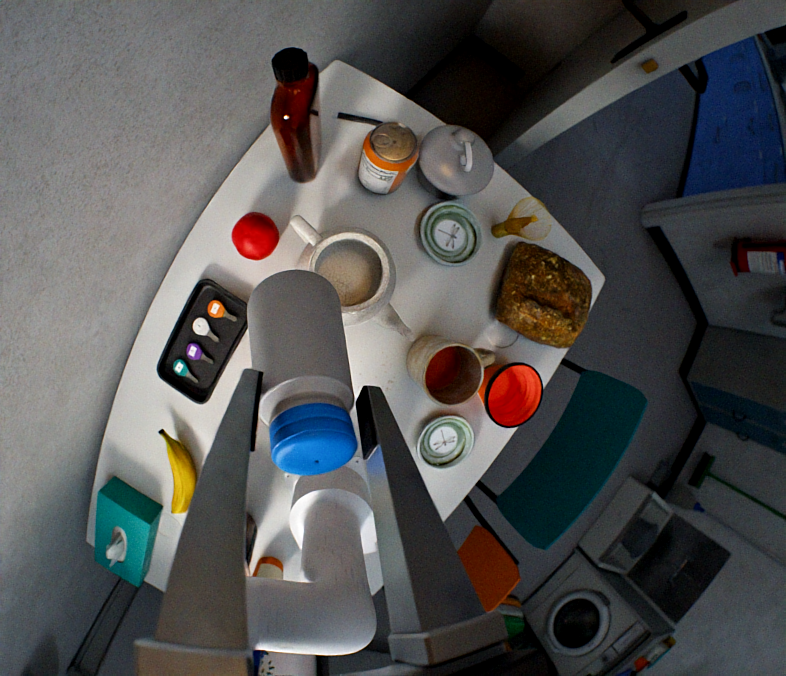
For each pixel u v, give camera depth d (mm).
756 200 557
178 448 409
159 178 263
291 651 210
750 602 603
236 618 59
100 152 160
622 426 535
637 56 171
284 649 208
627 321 1383
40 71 53
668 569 1305
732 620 641
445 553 95
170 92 182
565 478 597
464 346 374
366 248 413
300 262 361
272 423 128
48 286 186
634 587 1451
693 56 111
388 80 664
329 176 394
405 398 476
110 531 384
